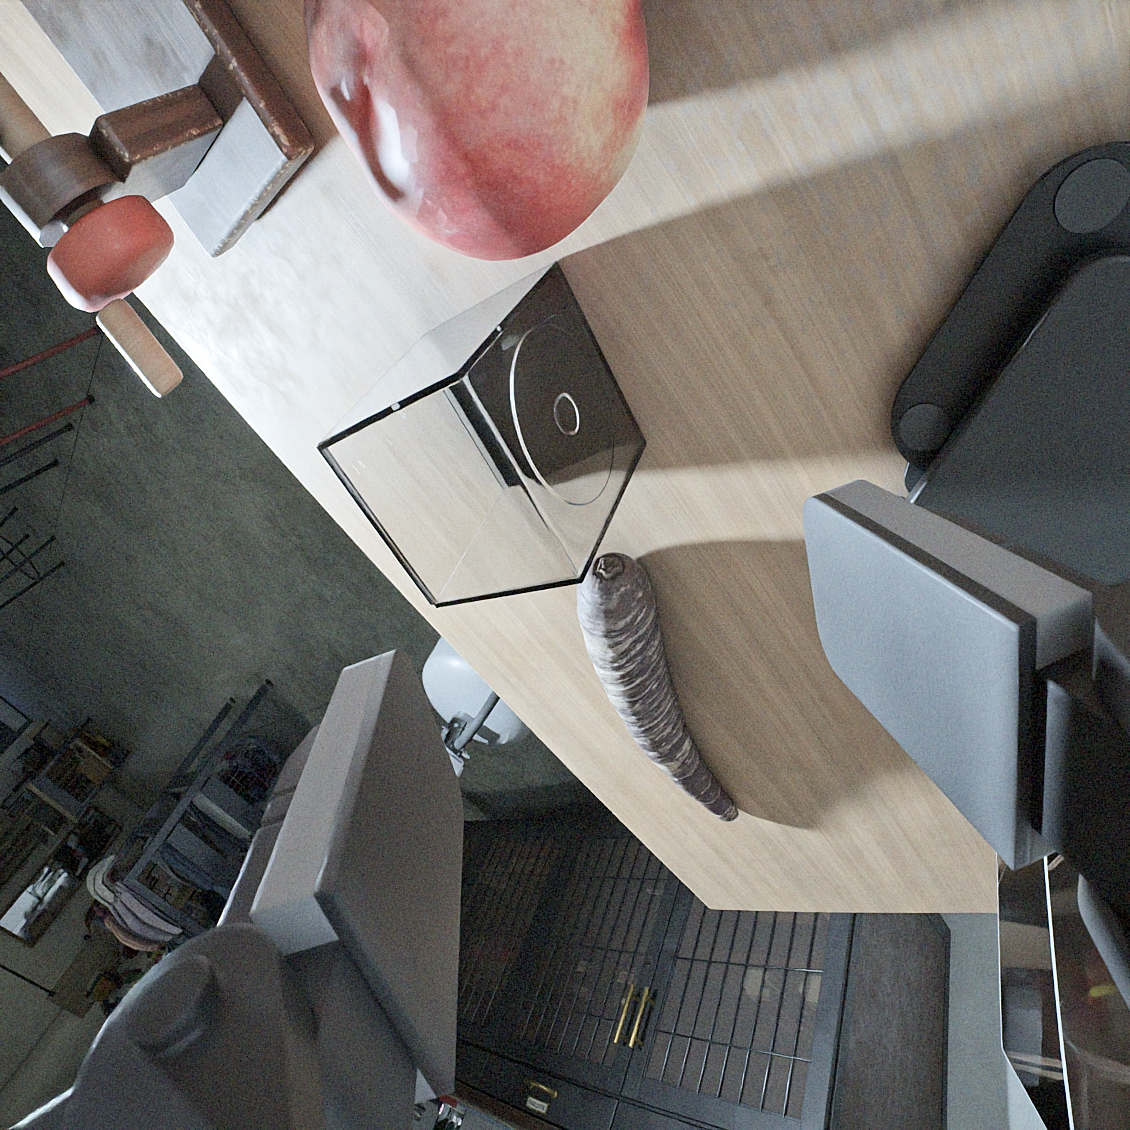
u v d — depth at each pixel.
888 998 1.363
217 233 0.259
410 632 2.210
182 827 2.600
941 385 0.201
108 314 0.198
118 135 0.191
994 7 0.145
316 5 0.134
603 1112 1.373
